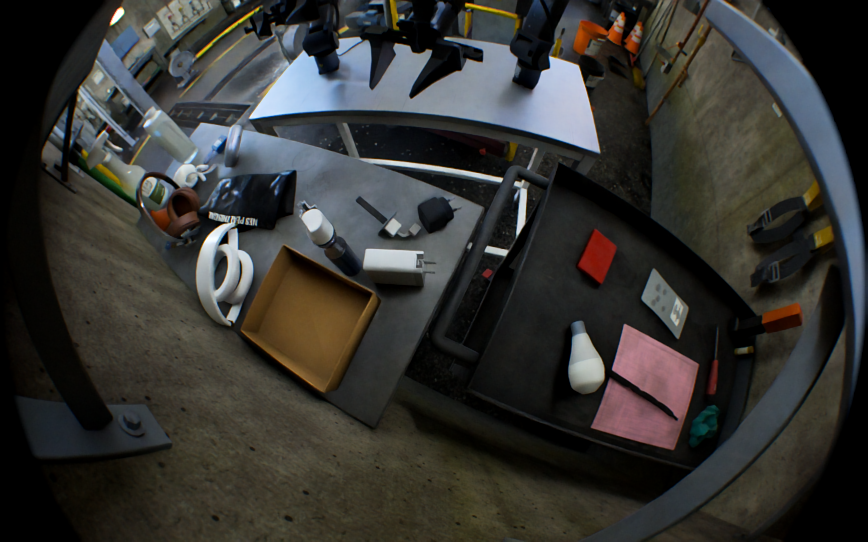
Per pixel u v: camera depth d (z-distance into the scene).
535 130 0.485
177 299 0.331
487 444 0.589
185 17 2.079
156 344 0.181
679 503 0.070
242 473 0.129
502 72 0.536
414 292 0.416
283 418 0.250
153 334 0.190
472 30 1.233
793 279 0.268
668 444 0.398
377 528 0.151
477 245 0.472
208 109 1.846
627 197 1.433
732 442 0.059
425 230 0.438
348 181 0.466
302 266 0.427
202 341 0.279
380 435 0.361
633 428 0.417
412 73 0.537
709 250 0.758
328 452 0.236
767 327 0.304
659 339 0.460
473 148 1.514
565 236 0.517
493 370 0.463
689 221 0.950
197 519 0.066
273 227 0.446
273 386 0.314
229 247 0.362
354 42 0.597
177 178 0.428
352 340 0.359
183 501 0.069
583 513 0.291
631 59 1.887
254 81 1.866
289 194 0.456
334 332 0.401
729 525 0.161
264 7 2.788
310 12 0.280
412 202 0.451
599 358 0.405
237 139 0.439
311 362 0.391
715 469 0.061
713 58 0.579
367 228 0.442
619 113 1.634
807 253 0.190
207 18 2.668
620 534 0.093
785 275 0.284
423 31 0.252
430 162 1.493
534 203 1.420
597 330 0.472
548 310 0.484
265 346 0.365
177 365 0.186
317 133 1.590
